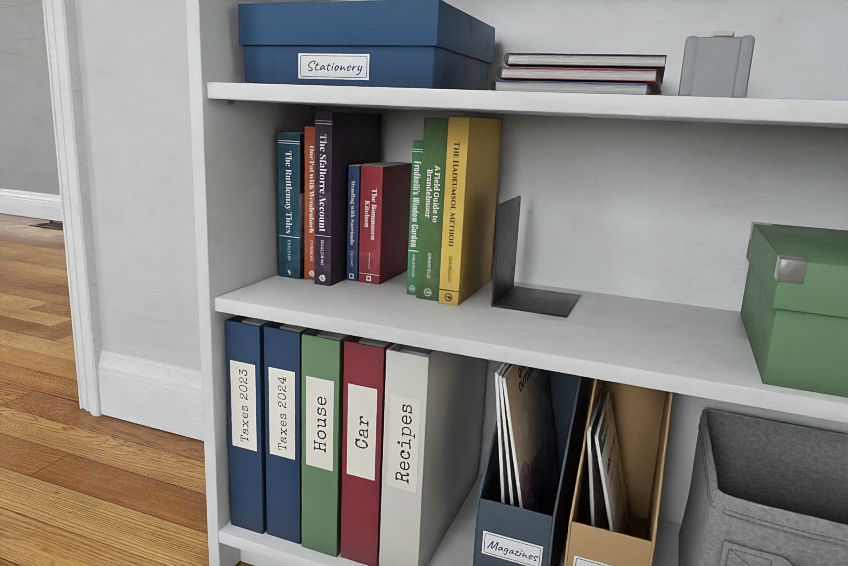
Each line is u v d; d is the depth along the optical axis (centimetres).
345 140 86.0
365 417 77.3
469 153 76.9
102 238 126.5
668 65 81.6
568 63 62.9
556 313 78.8
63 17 115.3
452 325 73.3
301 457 82.7
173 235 119.8
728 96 59.0
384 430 76.3
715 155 81.9
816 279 56.6
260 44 74.5
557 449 96.5
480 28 78.8
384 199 87.2
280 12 72.7
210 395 82.6
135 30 113.1
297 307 77.4
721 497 65.9
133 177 120.4
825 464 82.3
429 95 64.4
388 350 73.8
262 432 83.7
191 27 71.9
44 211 352.9
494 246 95.1
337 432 78.9
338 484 81.0
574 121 87.2
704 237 84.4
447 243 79.5
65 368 157.8
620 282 89.6
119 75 116.5
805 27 75.6
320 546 83.8
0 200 363.7
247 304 78.3
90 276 127.8
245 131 81.5
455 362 82.4
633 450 92.3
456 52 72.7
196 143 75.0
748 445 85.4
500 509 74.1
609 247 89.1
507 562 75.3
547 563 73.4
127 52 114.7
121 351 131.2
